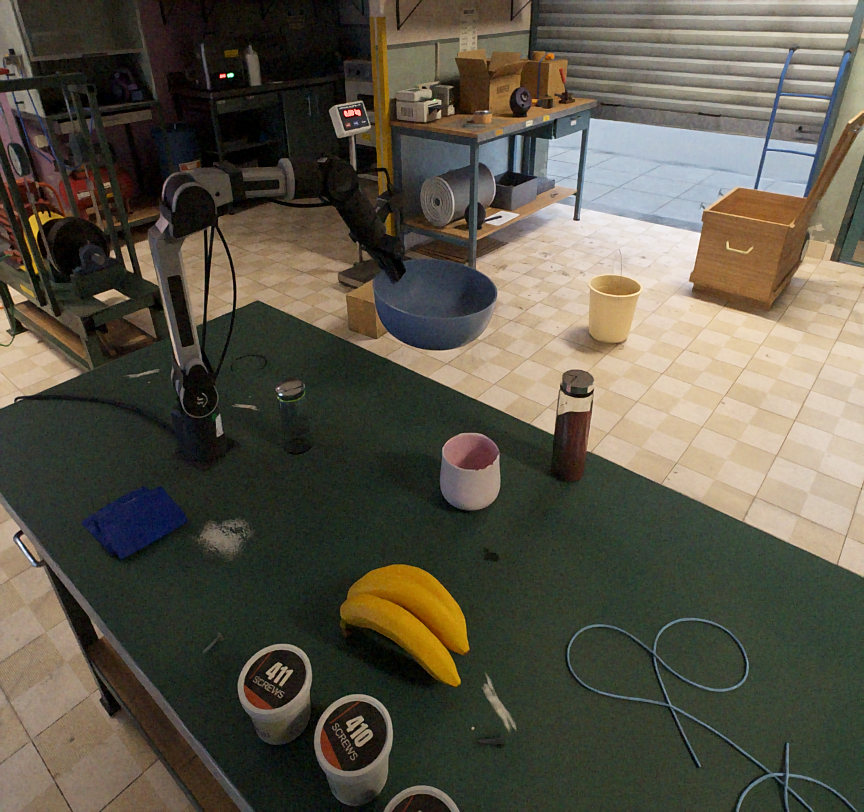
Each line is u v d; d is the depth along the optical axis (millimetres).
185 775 1284
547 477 1054
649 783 649
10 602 1918
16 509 1011
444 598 767
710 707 715
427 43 3991
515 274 4029
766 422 2633
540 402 2787
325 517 983
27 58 3784
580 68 4663
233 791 657
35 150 4216
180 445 1115
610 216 5005
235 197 941
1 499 1052
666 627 802
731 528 949
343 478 1061
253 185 955
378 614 717
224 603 849
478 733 695
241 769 667
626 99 4522
